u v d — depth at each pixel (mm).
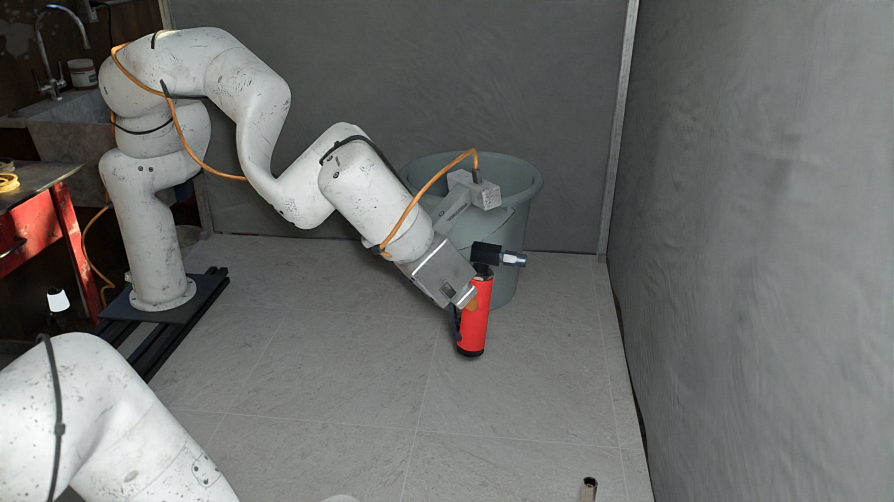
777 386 532
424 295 1369
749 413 589
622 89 1358
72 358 464
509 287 1332
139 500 484
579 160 1465
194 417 1064
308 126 1502
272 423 1051
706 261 738
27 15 2501
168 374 1162
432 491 928
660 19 1089
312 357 1205
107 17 2979
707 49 793
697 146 818
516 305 1362
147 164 1160
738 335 629
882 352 381
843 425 420
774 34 583
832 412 436
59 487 419
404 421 1055
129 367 510
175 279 1271
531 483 941
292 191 755
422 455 989
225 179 1599
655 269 1001
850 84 438
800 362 494
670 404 858
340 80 1449
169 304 1263
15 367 445
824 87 473
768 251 562
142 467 484
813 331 475
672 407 847
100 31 2935
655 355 989
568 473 957
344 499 606
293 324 1301
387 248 756
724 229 688
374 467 968
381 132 1490
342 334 1270
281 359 1200
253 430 1037
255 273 1483
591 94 1394
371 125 1484
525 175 1340
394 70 1422
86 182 2431
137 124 1043
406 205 742
